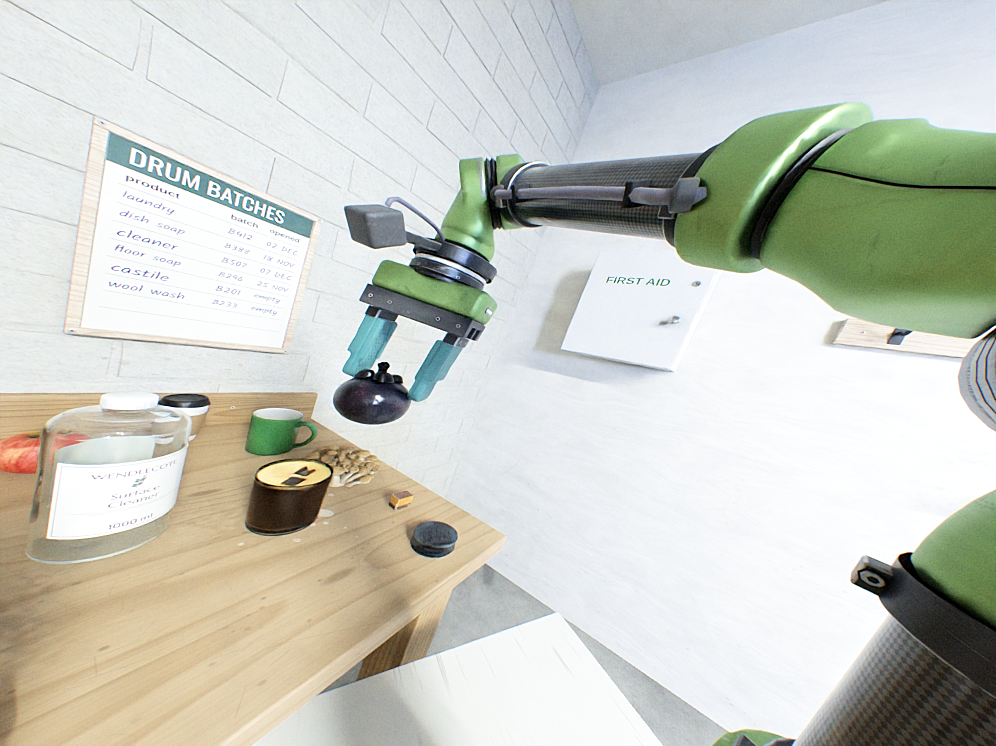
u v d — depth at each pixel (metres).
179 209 0.507
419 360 1.055
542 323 1.309
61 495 0.270
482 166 0.216
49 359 0.471
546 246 1.323
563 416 1.231
